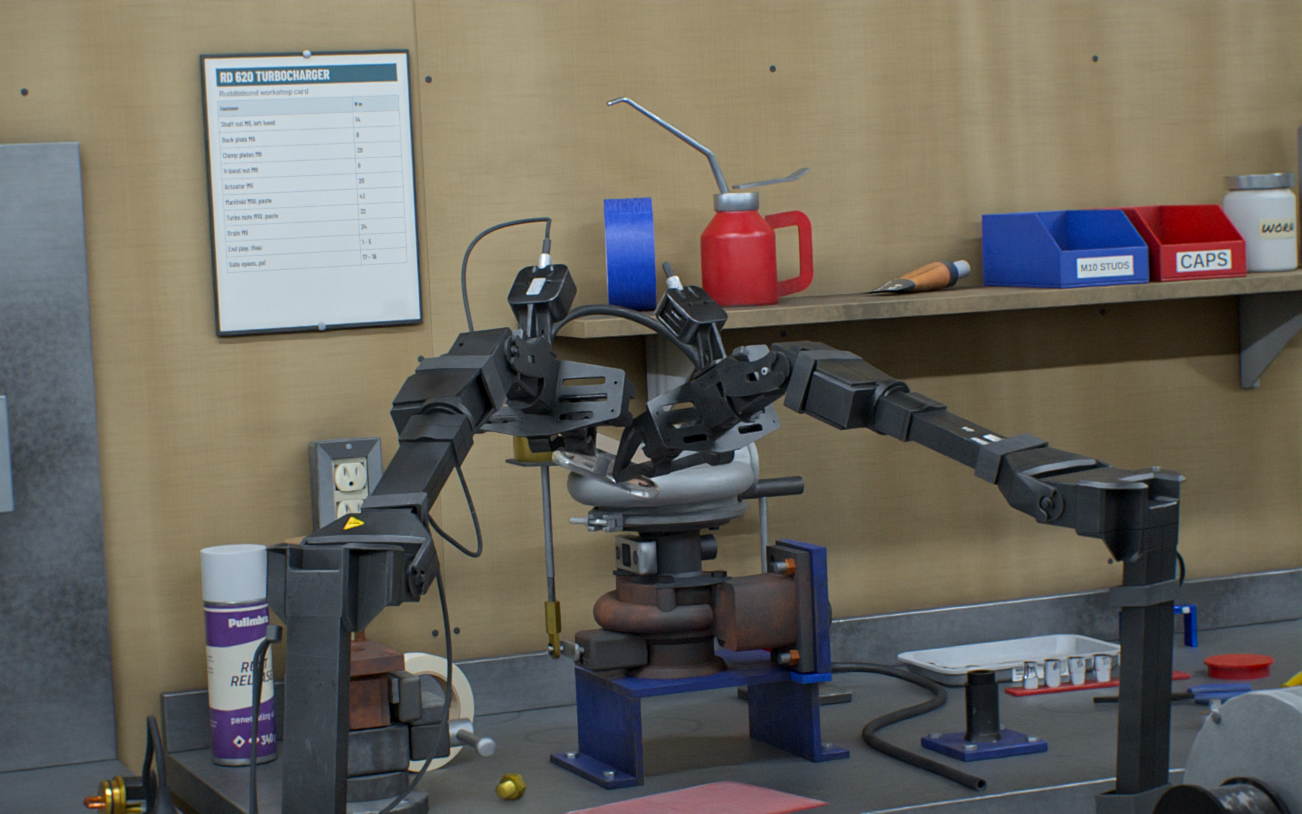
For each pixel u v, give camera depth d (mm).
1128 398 3339
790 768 2706
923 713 2945
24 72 2836
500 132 3027
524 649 3077
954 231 3238
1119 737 2147
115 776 2572
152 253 2896
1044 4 3262
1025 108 3262
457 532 3039
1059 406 3305
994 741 2737
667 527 2676
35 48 2838
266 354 2948
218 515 2940
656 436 2376
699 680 2684
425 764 2126
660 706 3049
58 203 2835
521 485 3063
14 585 2844
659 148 3096
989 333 3264
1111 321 3324
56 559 2858
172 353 2911
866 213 3195
